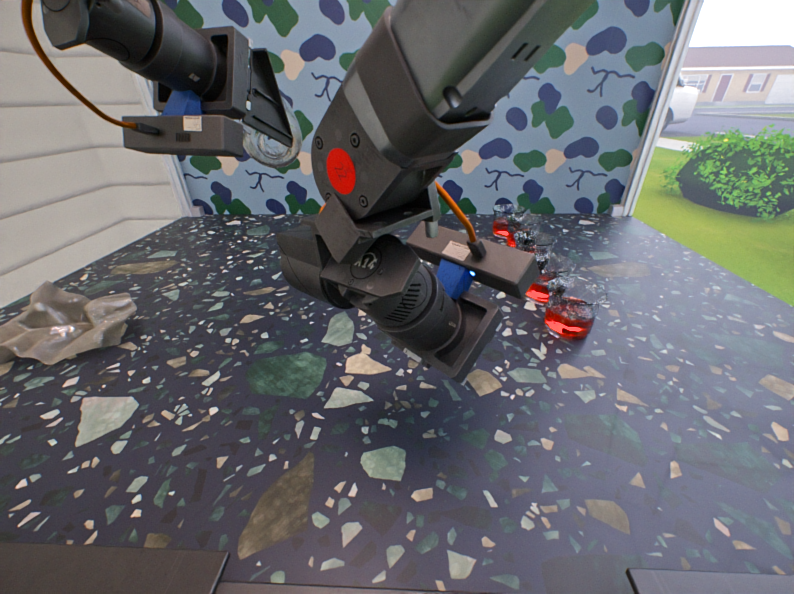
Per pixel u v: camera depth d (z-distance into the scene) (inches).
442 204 40.84
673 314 21.85
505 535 11.01
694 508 11.63
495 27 4.73
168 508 11.89
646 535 10.95
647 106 34.82
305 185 40.37
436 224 9.51
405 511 11.69
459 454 13.52
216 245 33.46
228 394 16.47
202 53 12.07
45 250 35.89
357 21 32.28
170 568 9.15
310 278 10.29
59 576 9.03
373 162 7.28
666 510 11.59
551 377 17.13
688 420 14.76
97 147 41.76
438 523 11.35
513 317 21.82
